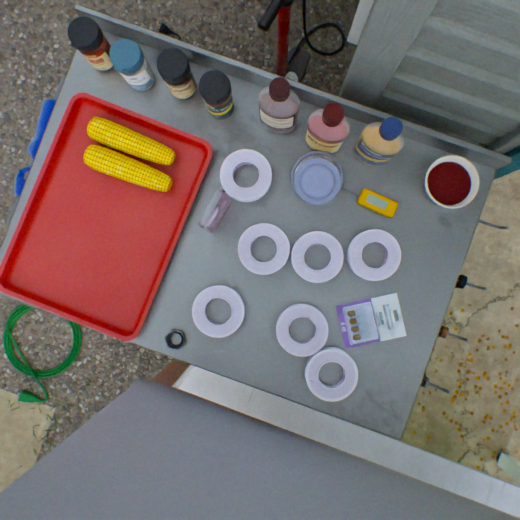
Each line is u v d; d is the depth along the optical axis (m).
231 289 1.008
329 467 0.978
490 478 1.680
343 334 1.032
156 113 1.049
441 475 1.681
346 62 1.961
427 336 1.034
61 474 0.606
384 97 1.076
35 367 1.929
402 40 0.805
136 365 1.929
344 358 1.004
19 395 1.926
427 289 1.037
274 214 1.042
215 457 0.824
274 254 1.040
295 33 1.966
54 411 1.924
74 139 1.045
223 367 1.033
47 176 1.033
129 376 1.928
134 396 0.967
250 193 1.014
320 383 1.003
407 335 1.034
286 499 0.767
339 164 1.013
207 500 0.675
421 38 0.804
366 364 1.033
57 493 0.565
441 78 0.908
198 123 1.048
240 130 1.048
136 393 0.988
